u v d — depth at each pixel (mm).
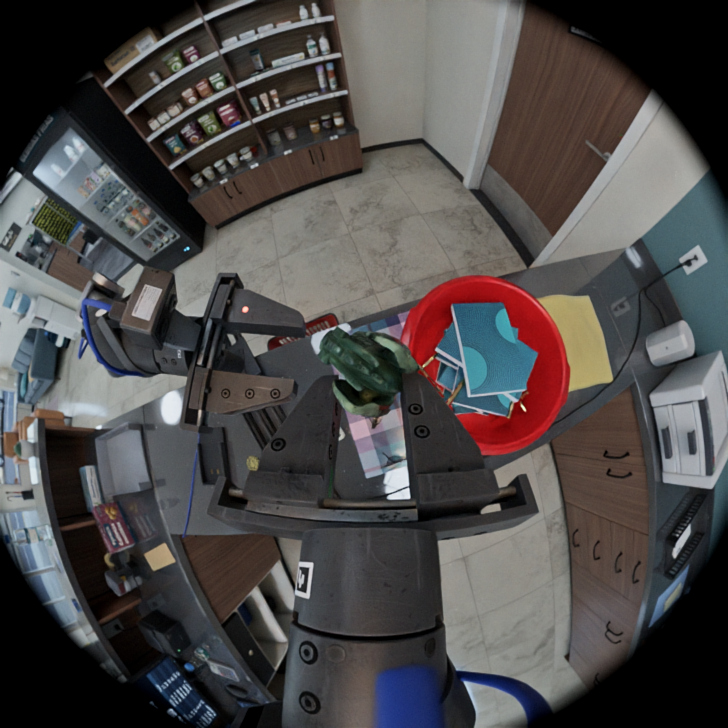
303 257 1674
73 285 1848
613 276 575
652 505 374
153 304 104
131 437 644
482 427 531
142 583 494
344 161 1645
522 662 691
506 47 440
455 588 1033
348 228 1694
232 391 171
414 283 1520
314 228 1736
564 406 517
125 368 179
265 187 1654
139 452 626
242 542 896
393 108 1488
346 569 57
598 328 544
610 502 618
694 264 293
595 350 532
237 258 1770
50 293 1424
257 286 1665
